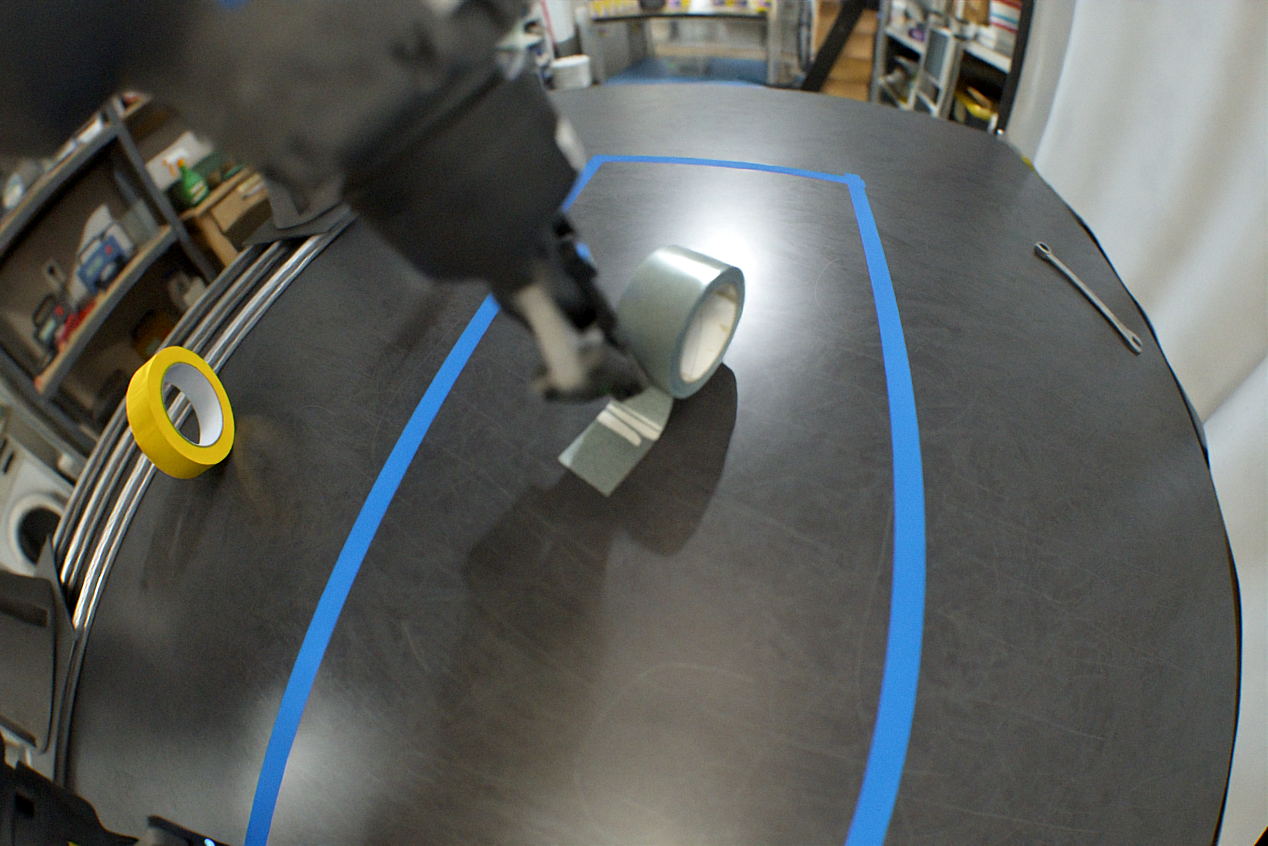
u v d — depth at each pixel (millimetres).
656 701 166
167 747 120
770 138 510
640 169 472
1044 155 432
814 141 500
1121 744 74
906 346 271
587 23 3384
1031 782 91
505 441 262
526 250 126
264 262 476
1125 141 241
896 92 2094
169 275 1019
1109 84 229
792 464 231
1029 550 170
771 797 129
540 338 141
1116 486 172
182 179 812
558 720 163
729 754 146
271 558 222
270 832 104
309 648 185
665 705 164
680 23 4962
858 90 2003
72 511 241
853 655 164
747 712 157
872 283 313
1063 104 345
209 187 994
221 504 252
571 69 2775
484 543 223
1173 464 160
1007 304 285
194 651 174
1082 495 178
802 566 196
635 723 160
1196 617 88
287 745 145
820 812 119
